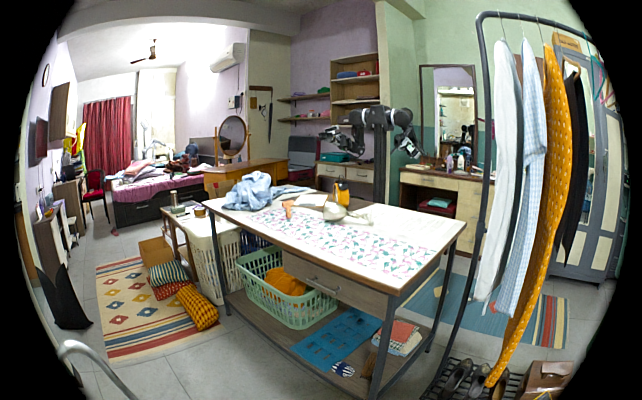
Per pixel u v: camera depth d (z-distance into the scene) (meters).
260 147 4.010
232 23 3.126
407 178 2.616
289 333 1.266
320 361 1.055
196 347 1.260
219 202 1.447
